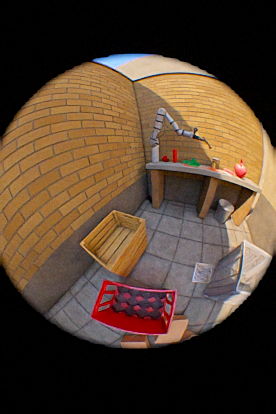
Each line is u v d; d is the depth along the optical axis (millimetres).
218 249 531
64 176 390
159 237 878
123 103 533
